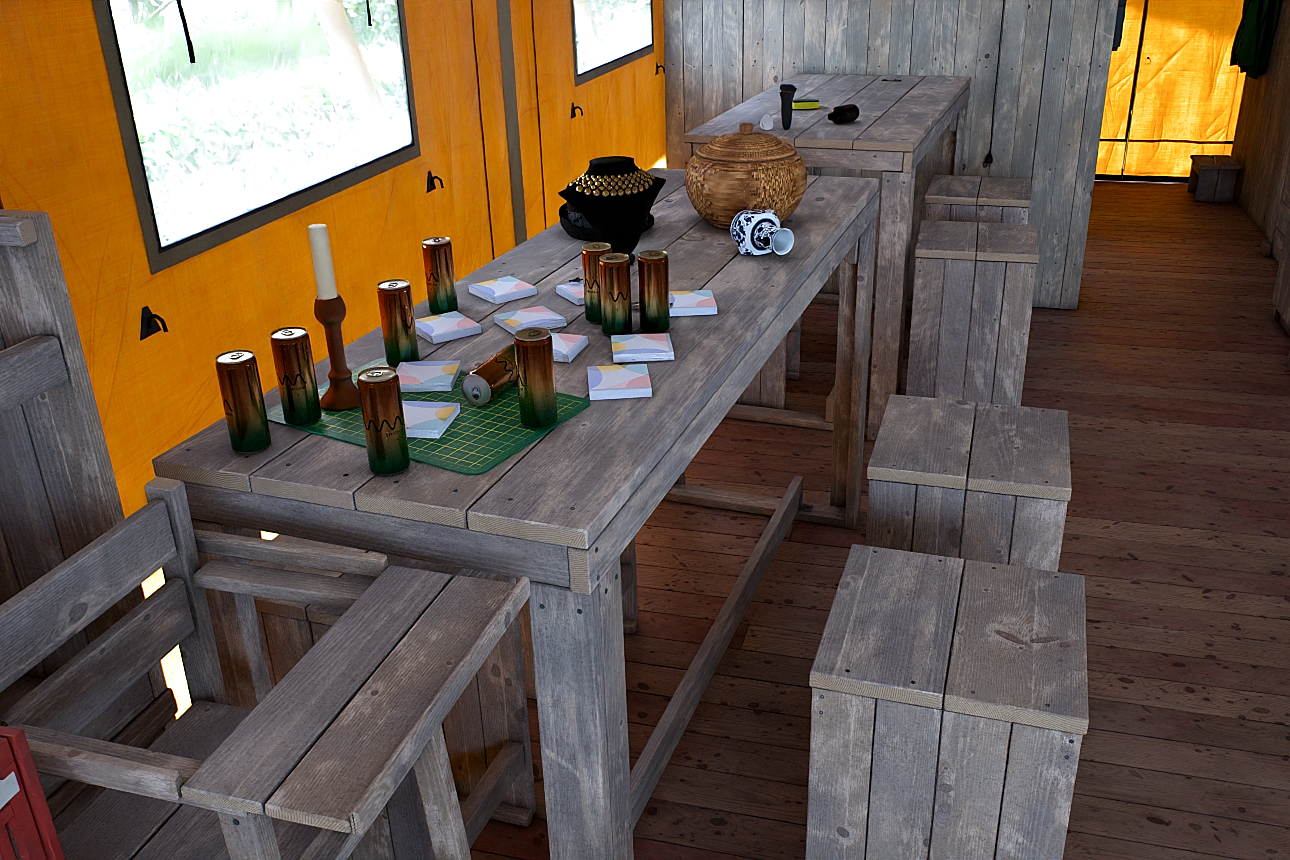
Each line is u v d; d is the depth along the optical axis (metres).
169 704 1.673
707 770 2.605
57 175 1.936
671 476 1.735
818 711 1.747
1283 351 4.873
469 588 1.430
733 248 2.610
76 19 1.946
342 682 1.261
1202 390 4.514
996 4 4.994
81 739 1.214
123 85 2.064
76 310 2.003
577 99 4.430
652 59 5.396
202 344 2.346
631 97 5.107
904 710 1.695
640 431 1.703
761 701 2.822
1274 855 2.324
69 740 1.213
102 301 2.062
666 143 5.647
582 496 1.518
